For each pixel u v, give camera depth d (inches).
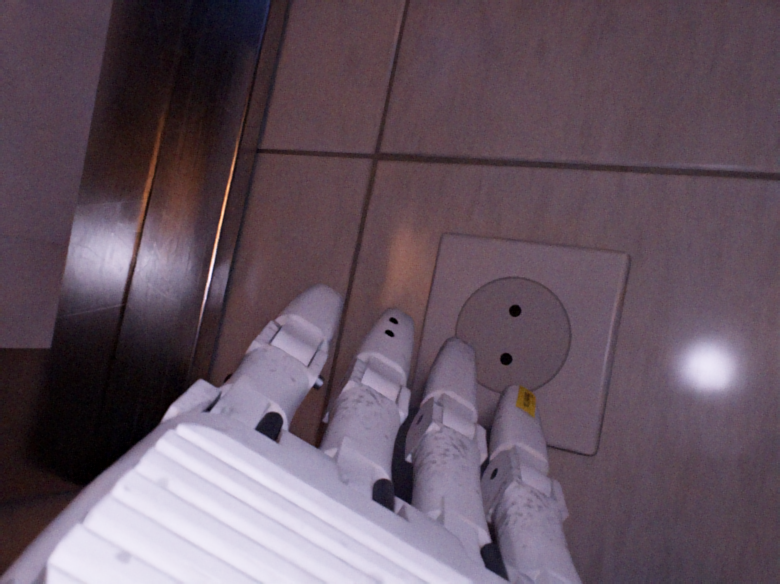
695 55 10.03
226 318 13.61
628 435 9.65
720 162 9.63
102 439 13.56
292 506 2.19
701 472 9.13
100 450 13.54
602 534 9.61
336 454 3.88
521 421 5.97
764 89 9.51
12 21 10.91
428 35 12.34
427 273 11.59
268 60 13.46
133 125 13.43
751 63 9.64
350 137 12.87
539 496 4.95
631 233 10.06
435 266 11.19
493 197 11.22
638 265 9.94
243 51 13.36
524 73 11.31
